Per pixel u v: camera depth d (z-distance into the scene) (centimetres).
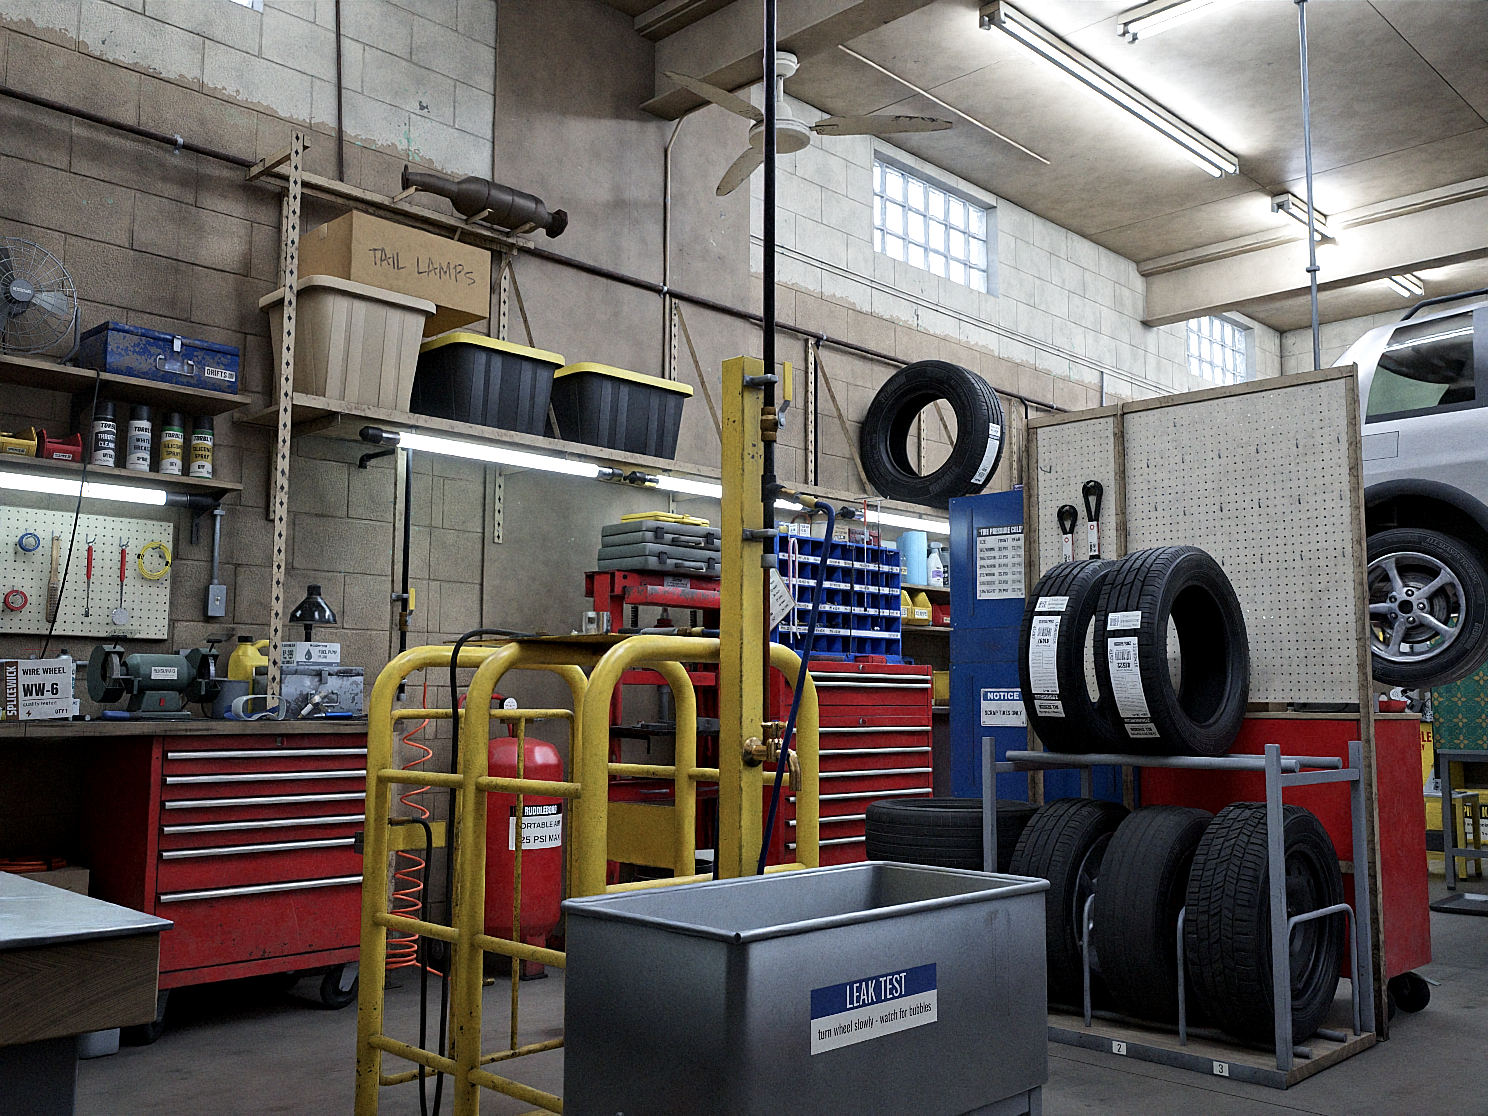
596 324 574.0
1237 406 431.8
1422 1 585.5
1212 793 429.9
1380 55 634.4
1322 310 1042.5
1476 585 505.6
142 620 427.7
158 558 432.7
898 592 632.2
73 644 414.4
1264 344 1080.6
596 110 582.9
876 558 630.8
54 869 380.6
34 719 372.8
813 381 672.6
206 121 457.5
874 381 711.8
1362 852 380.1
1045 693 391.1
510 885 456.9
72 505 417.2
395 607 457.7
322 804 408.0
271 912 394.0
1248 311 1046.5
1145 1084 336.3
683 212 616.5
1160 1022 375.8
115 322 404.6
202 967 379.6
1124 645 371.4
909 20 604.4
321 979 457.2
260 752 392.8
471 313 475.1
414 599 452.9
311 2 489.5
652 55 609.6
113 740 393.2
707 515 613.3
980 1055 217.5
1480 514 505.3
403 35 516.7
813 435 669.6
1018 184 794.1
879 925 201.6
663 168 609.4
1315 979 369.3
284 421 420.8
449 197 498.9
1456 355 605.9
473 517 523.6
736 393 252.4
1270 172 774.2
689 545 528.2
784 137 542.6
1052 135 725.5
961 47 629.0
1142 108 672.7
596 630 278.2
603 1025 198.2
